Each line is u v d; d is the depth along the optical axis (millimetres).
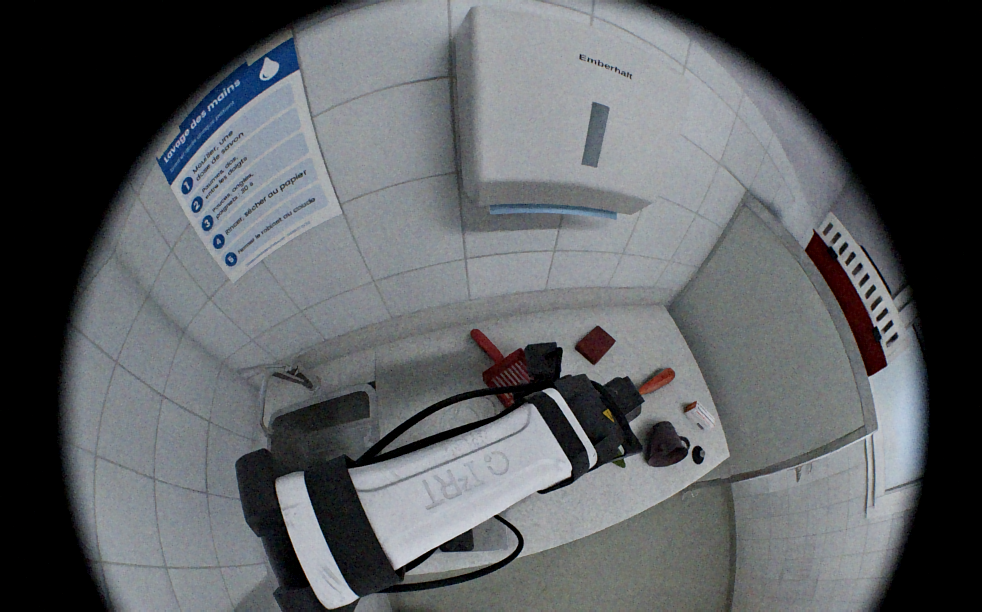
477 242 403
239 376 462
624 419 181
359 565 72
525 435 138
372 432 526
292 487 75
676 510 1256
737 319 423
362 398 612
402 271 423
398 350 603
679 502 1274
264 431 332
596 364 591
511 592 1127
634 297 632
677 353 615
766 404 369
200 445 261
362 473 95
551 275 528
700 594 973
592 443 169
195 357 250
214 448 318
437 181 258
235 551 273
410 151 189
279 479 75
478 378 574
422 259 410
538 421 147
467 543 432
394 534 87
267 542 89
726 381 536
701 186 209
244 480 61
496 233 390
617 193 211
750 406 440
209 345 295
